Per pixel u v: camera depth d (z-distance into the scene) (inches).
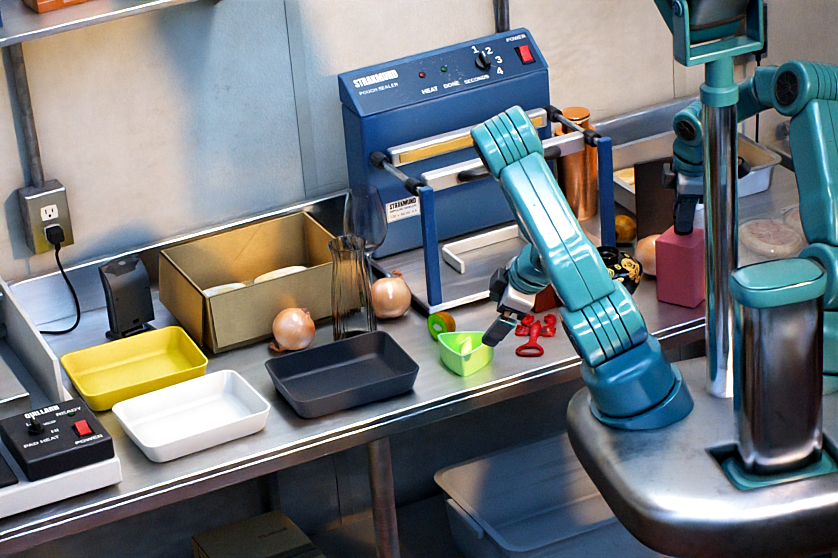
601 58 181.12
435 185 161.57
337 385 156.65
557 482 186.65
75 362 161.95
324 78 172.09
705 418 139.80
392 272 163.98
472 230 173.56
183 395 156.13
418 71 168.25
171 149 169.52
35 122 164.33
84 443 145.73
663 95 184.96
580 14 178.65
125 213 170.23
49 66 162.96
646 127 184.34
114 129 167.02
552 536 183.68
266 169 173.39
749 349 129.90
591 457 139.20
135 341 163.08
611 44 180.94
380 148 167.32
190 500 183.25
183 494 148.88
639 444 138.04
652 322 160.11
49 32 149.78
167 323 168.10
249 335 162.57
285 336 160.45
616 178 176.09
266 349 162.79
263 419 151.73
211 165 171.39
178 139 169.40
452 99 167.99
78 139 166.22
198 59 167.33
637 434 138.93
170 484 148.15
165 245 171.51
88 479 146.48
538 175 136.85
